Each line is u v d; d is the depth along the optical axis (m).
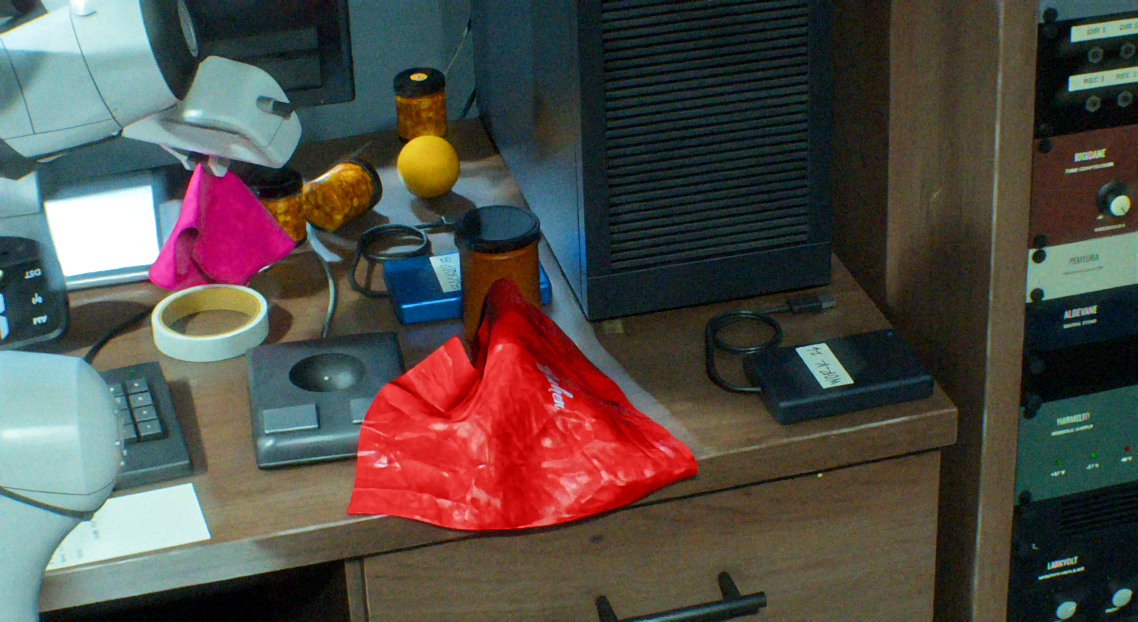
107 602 2.932
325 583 2.001
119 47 1.715
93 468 1.475
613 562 1.888
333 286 2.072
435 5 2.702
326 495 1.807
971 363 1.895
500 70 2.194
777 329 1.972
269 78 1.895
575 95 1.908
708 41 1.901
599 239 1.957
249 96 1.884
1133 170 1.830
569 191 1.984
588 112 1.903
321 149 2.312
